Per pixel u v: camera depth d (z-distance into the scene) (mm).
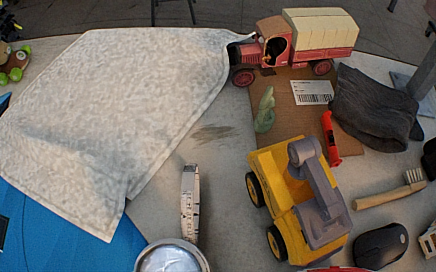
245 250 310
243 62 412
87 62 478
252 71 407
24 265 286
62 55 496
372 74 452
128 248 310
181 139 391
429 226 296
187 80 443
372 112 382
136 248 311
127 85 443
